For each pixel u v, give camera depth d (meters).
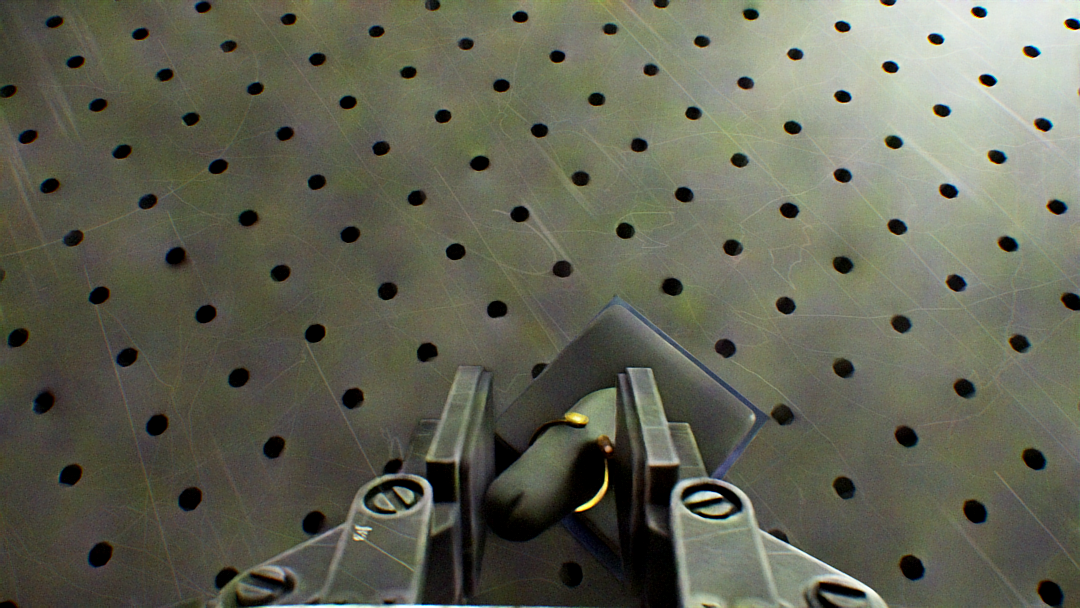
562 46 0.251
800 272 0.211
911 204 0.222
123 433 0.189
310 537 0.177
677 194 0.228
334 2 0.261
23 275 0.210
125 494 0.182
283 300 0.206
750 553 0.091
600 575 0.173
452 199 0.222
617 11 0.259
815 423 0.191
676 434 0.131
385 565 0.089
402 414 0.191
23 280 0.209
